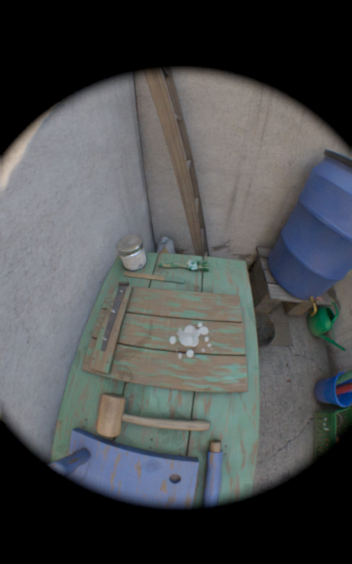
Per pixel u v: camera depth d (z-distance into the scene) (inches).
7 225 7.91
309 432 26.98
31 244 10.86
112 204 24.64
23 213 9.19
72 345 18.12
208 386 14.31
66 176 12.94
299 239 28.53
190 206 27.01
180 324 18.49
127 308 19.71
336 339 38.59
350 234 18.00
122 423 12.46
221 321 18.85
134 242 21.93
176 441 11.57
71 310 17.95
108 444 10.20
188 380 14.73
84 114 11.03
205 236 49.73
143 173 35.37
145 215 43.40
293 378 38.07
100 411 11.36
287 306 50.77
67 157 11.97
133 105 19.93
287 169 28.15
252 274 54.61
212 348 16.73
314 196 21.54
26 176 8.18
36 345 12.00
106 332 16.91
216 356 16.18
